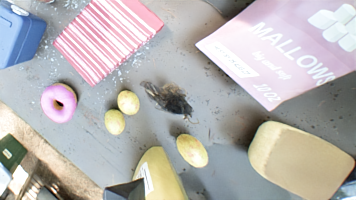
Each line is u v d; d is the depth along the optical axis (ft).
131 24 0.821
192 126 0.812
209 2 0.750
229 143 0.771
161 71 0.834
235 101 0.751
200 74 0.784
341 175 0.578
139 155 0.901
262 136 0.656
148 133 0.878
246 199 0.768
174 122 0.835
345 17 0.471
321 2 0.490
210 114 0.784
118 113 0.828
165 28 0.813
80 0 0.931
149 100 0.849
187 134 0.784
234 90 0.748
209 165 0.803
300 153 0.597
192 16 0.775
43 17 1.010
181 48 0.799
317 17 0.489
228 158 0.777
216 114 0.777
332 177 0.583
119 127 0.768
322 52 0.490
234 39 0.594
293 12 0.510
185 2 0.779
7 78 1.131
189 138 0.745
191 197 0.839
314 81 0.515
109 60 0.861
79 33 0.909
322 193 0.589
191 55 0.789
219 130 0.779
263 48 0.551
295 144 0.599
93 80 0.871
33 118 1.092
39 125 1.083
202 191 0.821
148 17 0.773
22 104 1.110
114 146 0.940
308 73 0.512
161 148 0.847
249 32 0.567
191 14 0.775
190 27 0.781
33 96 1.079
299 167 0.599
